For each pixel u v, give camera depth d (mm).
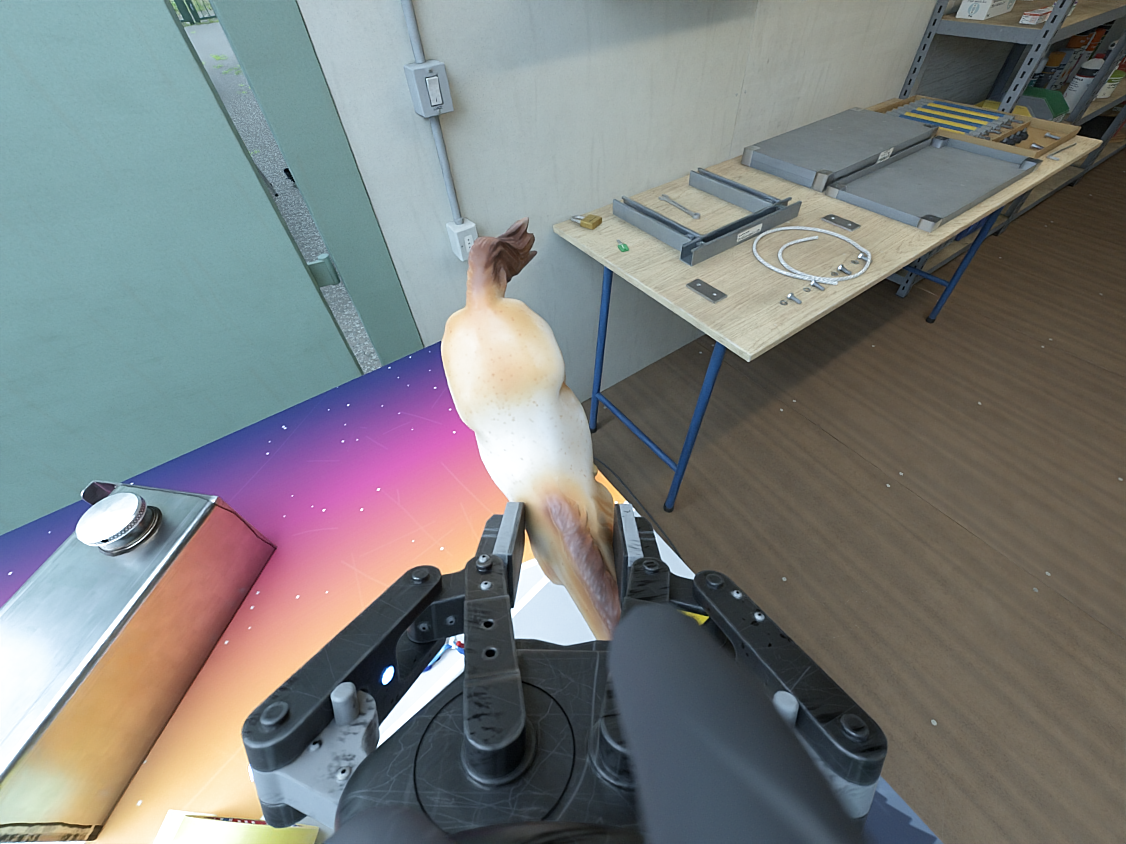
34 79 659
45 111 682
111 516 414
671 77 1252
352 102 880
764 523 1512
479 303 189
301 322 1050
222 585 474
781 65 1458
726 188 1325
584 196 1317
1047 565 1376
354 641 116
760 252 1145
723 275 1085
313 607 496
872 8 1543
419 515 565
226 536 474
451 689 105
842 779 94
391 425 668
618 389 1959
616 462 1705
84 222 781
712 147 1494
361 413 687
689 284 1058
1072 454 1631
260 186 852
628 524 170
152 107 727
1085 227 2650
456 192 1097
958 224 1189
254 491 601
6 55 635
